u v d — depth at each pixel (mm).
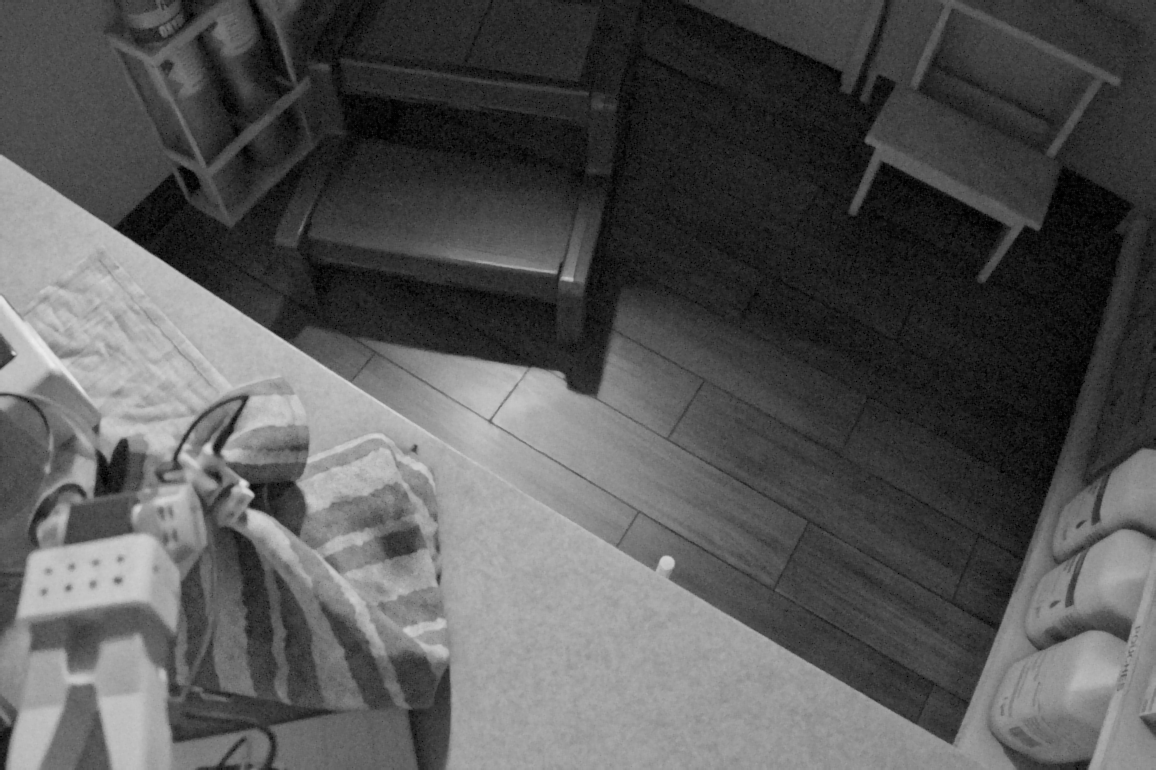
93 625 293
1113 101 1660
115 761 258
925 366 1691
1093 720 1031
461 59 1528
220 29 1530
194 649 487
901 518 1533
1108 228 1893
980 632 1431
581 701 513
